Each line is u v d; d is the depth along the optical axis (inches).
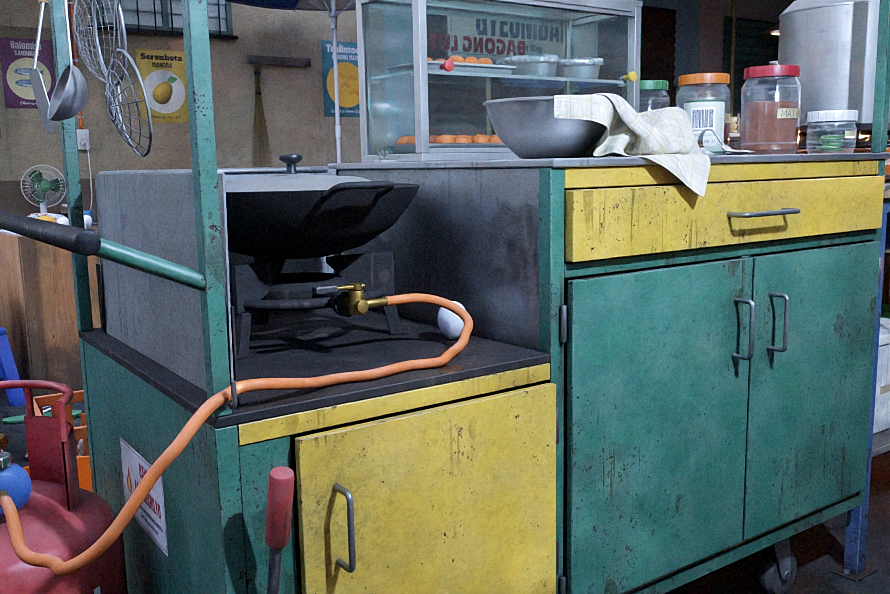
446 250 52.46
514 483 44.01
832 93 66.44
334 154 257.58
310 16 247.86
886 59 60.61
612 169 46.16
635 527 49.97
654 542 51.15
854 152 64.93
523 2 60.86
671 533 51.99
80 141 214.84
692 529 53.15
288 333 52.06
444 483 41.35
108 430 50.84
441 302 46.98
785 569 65.18
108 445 51.26
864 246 60.80
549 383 44.97
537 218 45.26
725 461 54.29
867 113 66.00
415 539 40.74
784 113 63.32
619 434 48.20
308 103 250.73
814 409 59.56
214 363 34.49
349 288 44.08
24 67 206.84
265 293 47.40
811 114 61.38
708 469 53.36
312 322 55.55
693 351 51.13
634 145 49.76
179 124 229.89
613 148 47.37
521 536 44.74
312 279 52.26
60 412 41.56
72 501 42.73
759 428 56.01
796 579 68.71
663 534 51.55
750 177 53.19
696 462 52.58
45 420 45.81
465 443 41.81
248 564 36.52
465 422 41.66
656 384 49.53
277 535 34.59
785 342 54.22
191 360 40.23
